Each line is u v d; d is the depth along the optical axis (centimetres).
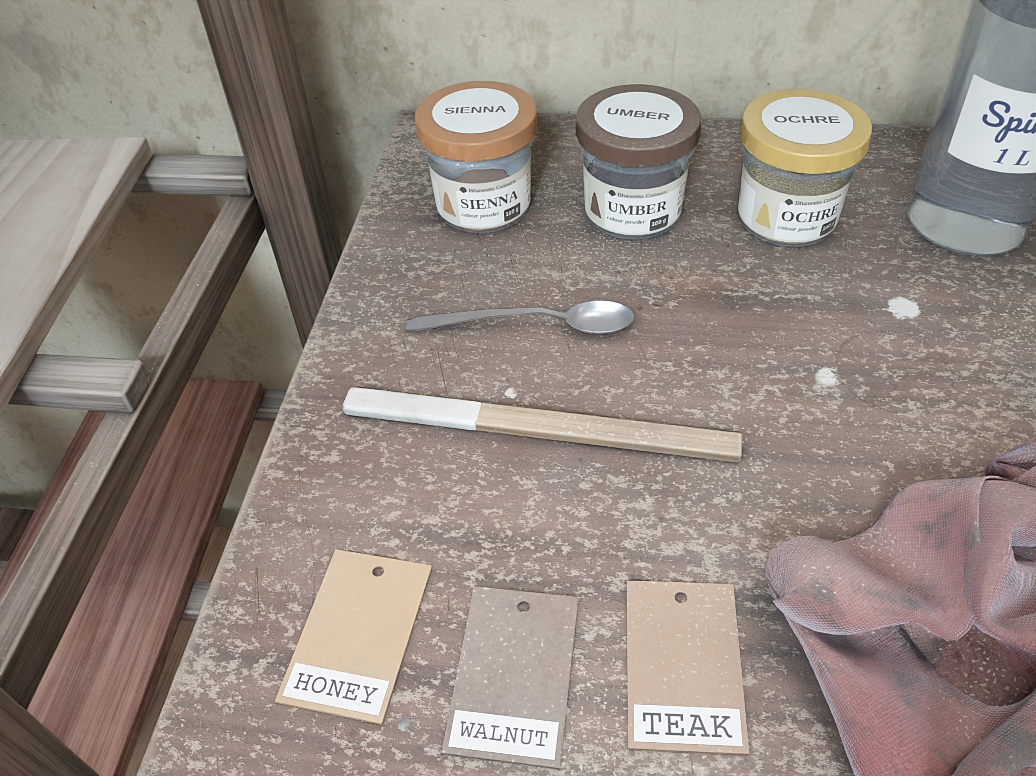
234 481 117.9
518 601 41.8
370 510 45.9
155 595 74.7
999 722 35.0
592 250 59.3
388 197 64.5
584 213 62.1
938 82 65.8
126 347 100.4
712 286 56.4
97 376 55.2
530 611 41.5
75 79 75.0
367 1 66.9
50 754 40.9
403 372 52.5
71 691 69.1
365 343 54.3
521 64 69.2
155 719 96.5
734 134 68.1
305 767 37.1
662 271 57.6
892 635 39.2
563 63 68.7
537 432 48.2
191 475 83.3
